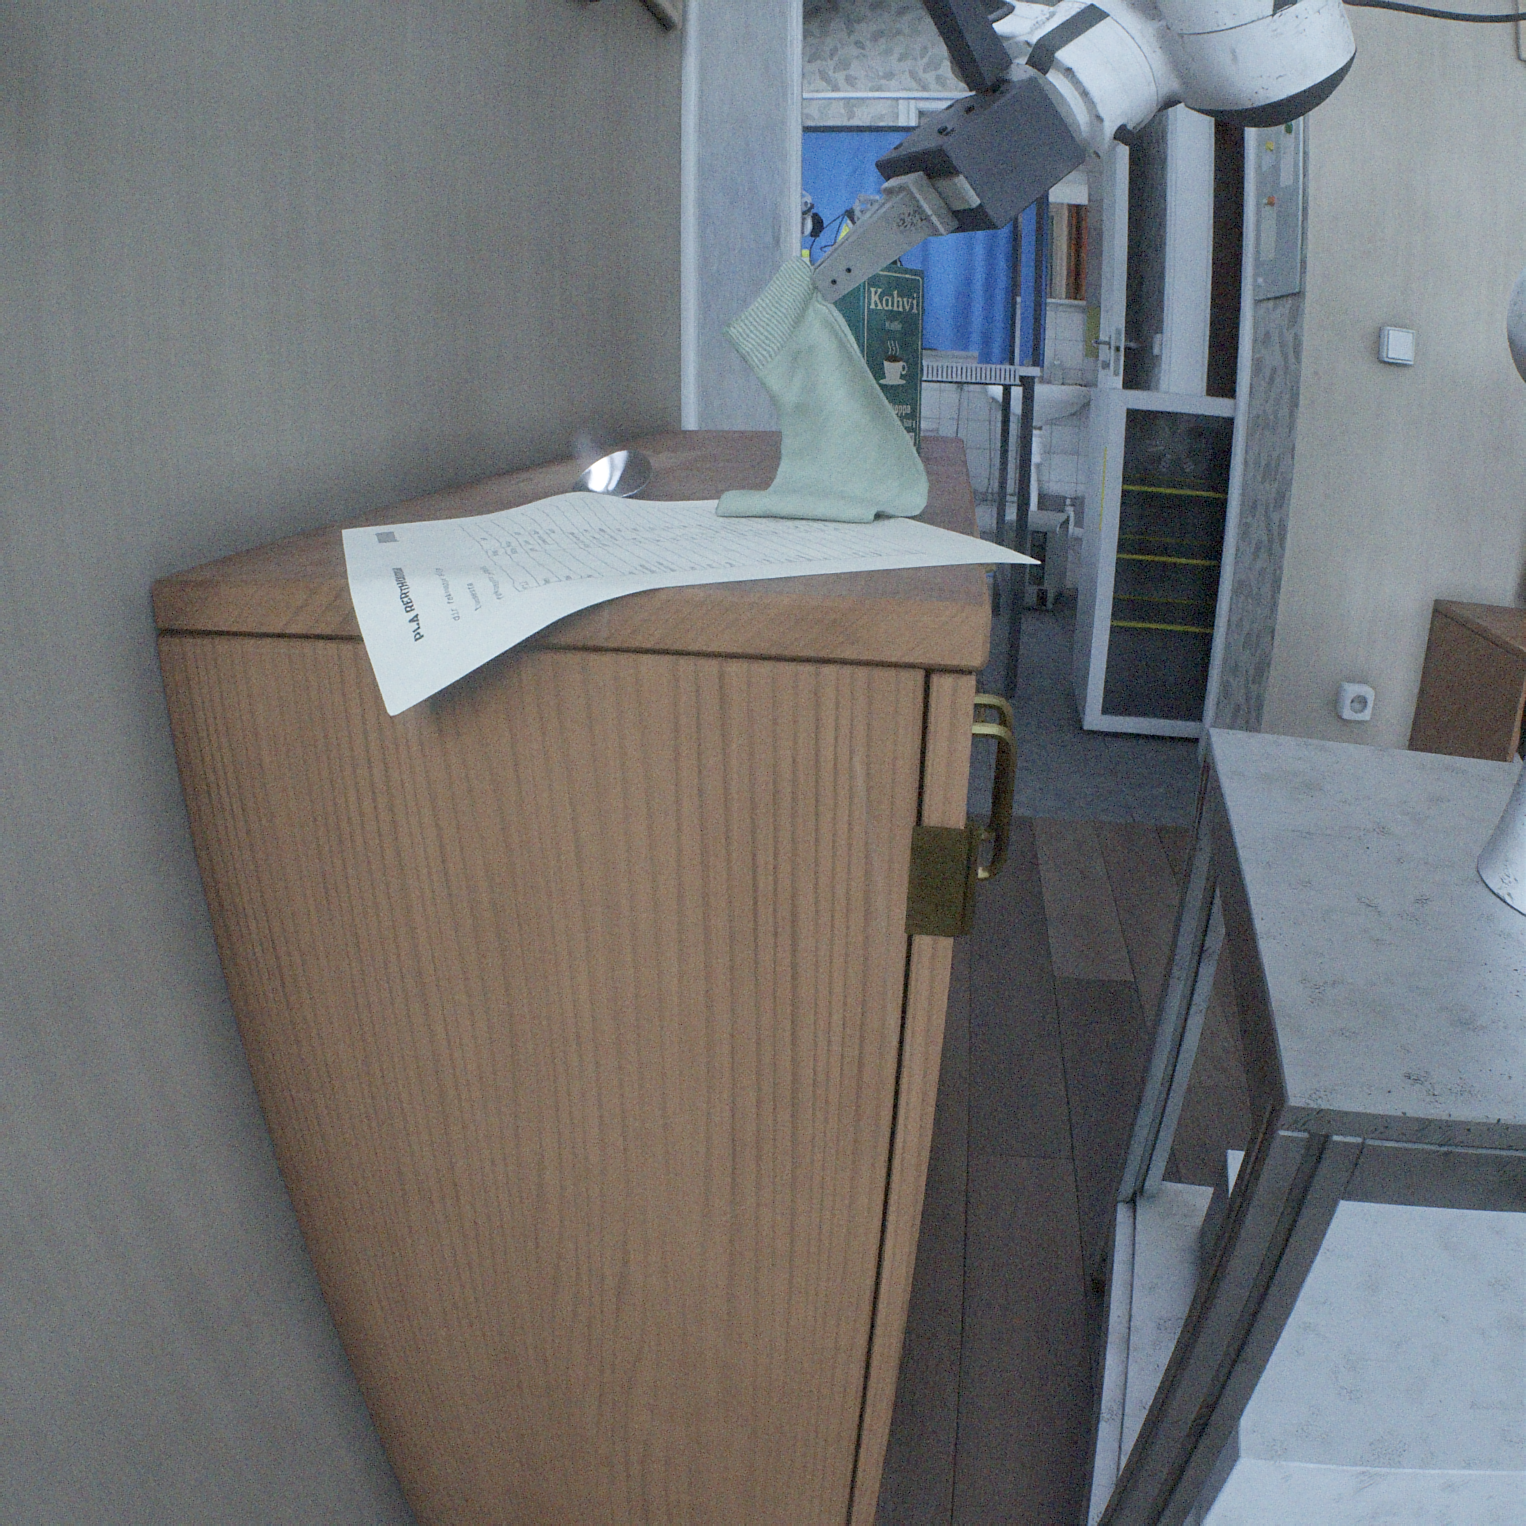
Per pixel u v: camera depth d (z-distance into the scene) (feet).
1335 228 5.338
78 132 1.047
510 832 1.347
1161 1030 2.794
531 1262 1.636
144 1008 1.353
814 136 11.062
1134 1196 3.025
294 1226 1.730
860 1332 1.558
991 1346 2.983
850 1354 1.582
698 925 1.342
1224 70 1.467
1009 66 1.630
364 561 1.399
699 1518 1.862
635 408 3.596
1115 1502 1.683
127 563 1.287
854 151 11.052
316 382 1.702
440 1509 2.068
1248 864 1.874
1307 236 5.397
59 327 1.093
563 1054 1.457
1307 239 5.402
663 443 3.363
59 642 1.169
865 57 11.863
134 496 1.285
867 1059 1.366
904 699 1.194
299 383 1.651
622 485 1.981
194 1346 1.400
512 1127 1.528
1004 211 1.622
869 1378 1.607
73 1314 1.140
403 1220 1.664
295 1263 1.724
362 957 1.470
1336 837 1.974
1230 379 12.564
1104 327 11.661
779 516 1.715
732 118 4.707
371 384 1.887
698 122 3.850
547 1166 1.544
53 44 0.962
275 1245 1.663
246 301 1.471
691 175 3.886
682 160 3.865
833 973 1.330
